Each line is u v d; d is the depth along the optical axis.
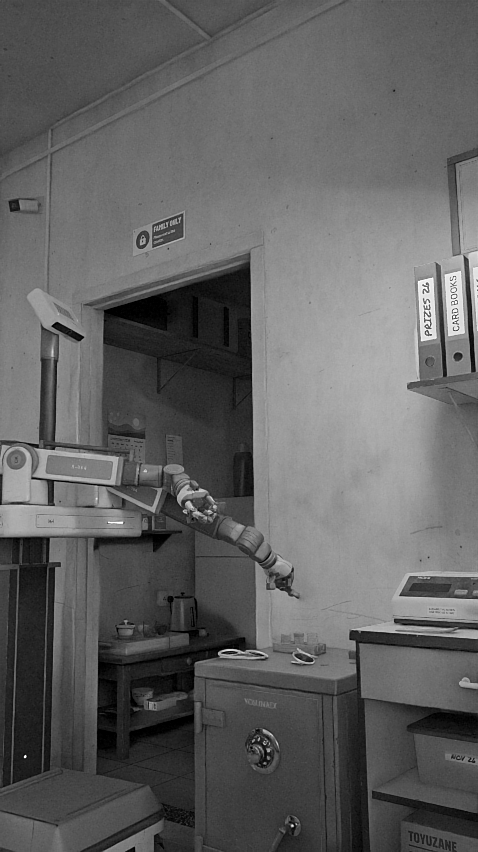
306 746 1.831
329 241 2.531
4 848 1.977
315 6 2.689
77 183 3.449
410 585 1.906
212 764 2.002
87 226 3.365
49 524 2.130
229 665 2.015
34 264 3.587
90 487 2.402
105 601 4.120
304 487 2.479
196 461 4.850
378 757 1.787
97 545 3.238
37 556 2.409
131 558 4.307
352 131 2.525
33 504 2.140
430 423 2.227
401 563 2.232
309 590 2.420
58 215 3.512
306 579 2.432
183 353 4.538
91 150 3.412
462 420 2.010
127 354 4.459
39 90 3.324
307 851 1.796
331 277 2.509
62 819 1.987
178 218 2.998
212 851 1.957
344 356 2.441
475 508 2.112
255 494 2.587
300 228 2.614
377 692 1.726
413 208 2.346
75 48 3.045
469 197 2.226
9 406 3.579
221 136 2.907
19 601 2.312
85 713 3.076
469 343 1.875
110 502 2.427
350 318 2.444
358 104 2.522
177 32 2.956
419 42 2.403
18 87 3.300
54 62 3.132
